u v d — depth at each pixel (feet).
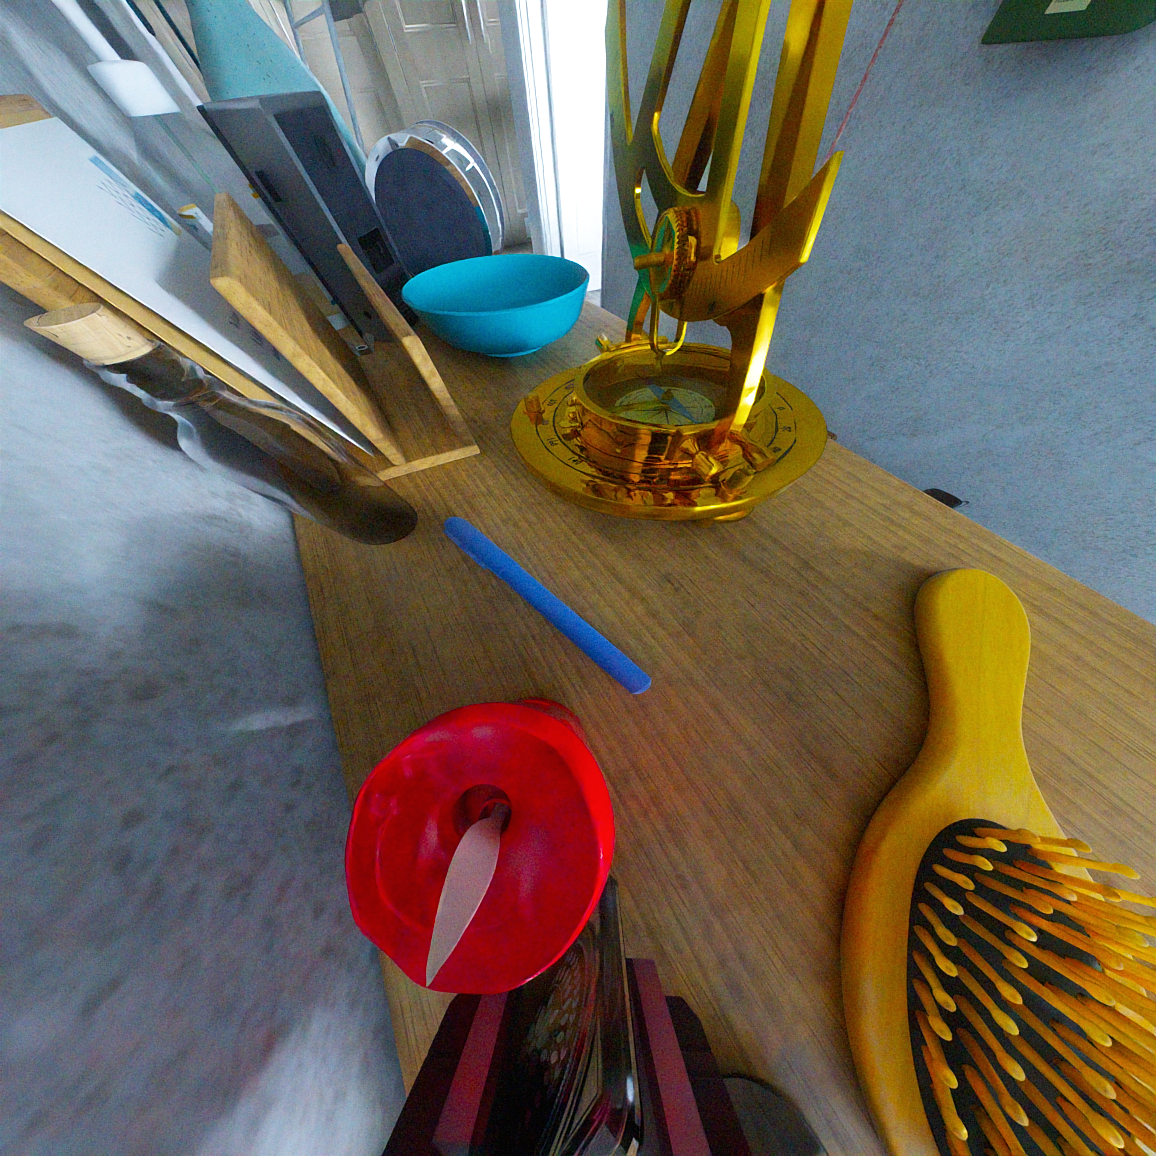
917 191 2.199
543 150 4.954
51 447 0.280
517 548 0.470
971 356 2.411
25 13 0.821
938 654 0.337
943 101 1.937
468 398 0.682
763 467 0.332
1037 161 1.803
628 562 0.448
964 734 0.294
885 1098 0.197
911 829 0.261
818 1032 0.231
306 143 0.531
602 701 0.354
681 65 2.888
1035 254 1.965
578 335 0.808
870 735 0.325
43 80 0.687
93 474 0.298
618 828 0.296
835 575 0.422
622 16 0.228
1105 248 1.780
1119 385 1.974
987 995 0.193
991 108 1.828
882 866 0.252
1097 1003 0.196
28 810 0.168
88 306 0.201
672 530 0.473
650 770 0.319
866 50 2.060
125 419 0.364
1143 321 1.804
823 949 0.252
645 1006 0.174
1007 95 1.771
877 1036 0.209
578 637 0.357
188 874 0.204
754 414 0.345
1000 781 0.275
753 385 0.273
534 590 0.389
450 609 0.423
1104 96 1.578
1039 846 0.253
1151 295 1.747
